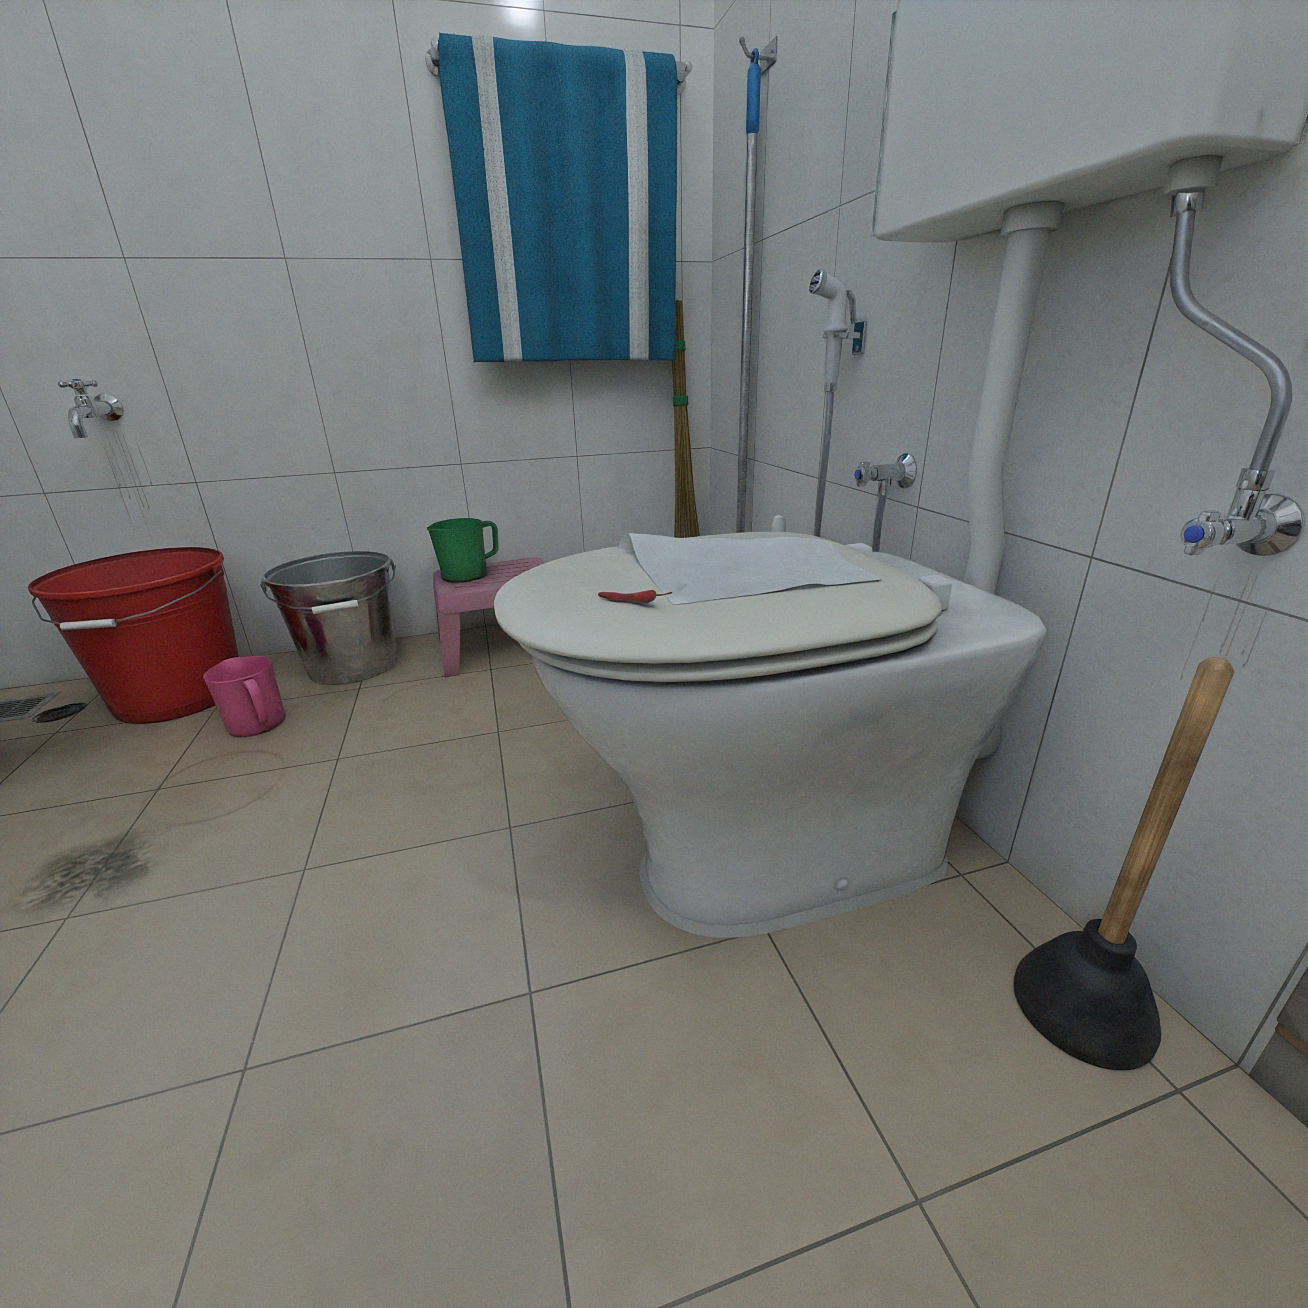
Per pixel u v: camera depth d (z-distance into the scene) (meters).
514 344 1.434
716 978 0.728
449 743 1.211
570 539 1.733
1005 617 0.671
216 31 1.157
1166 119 0.452
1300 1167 0.538
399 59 1.244
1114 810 0.711
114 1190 0.550
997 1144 0.564
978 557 0.781
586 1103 0.607
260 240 1.295
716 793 0.652
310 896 0.862
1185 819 0.635
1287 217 0.491
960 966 0.732
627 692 0.558
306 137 1.252
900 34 0.686
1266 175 0.500
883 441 1.015
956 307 0.829
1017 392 0.691
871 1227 0.512
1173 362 0.587
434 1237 0.515
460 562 1.469
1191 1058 0.627
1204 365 0.562
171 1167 0.565
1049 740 0.784
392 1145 0.578
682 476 1.655
